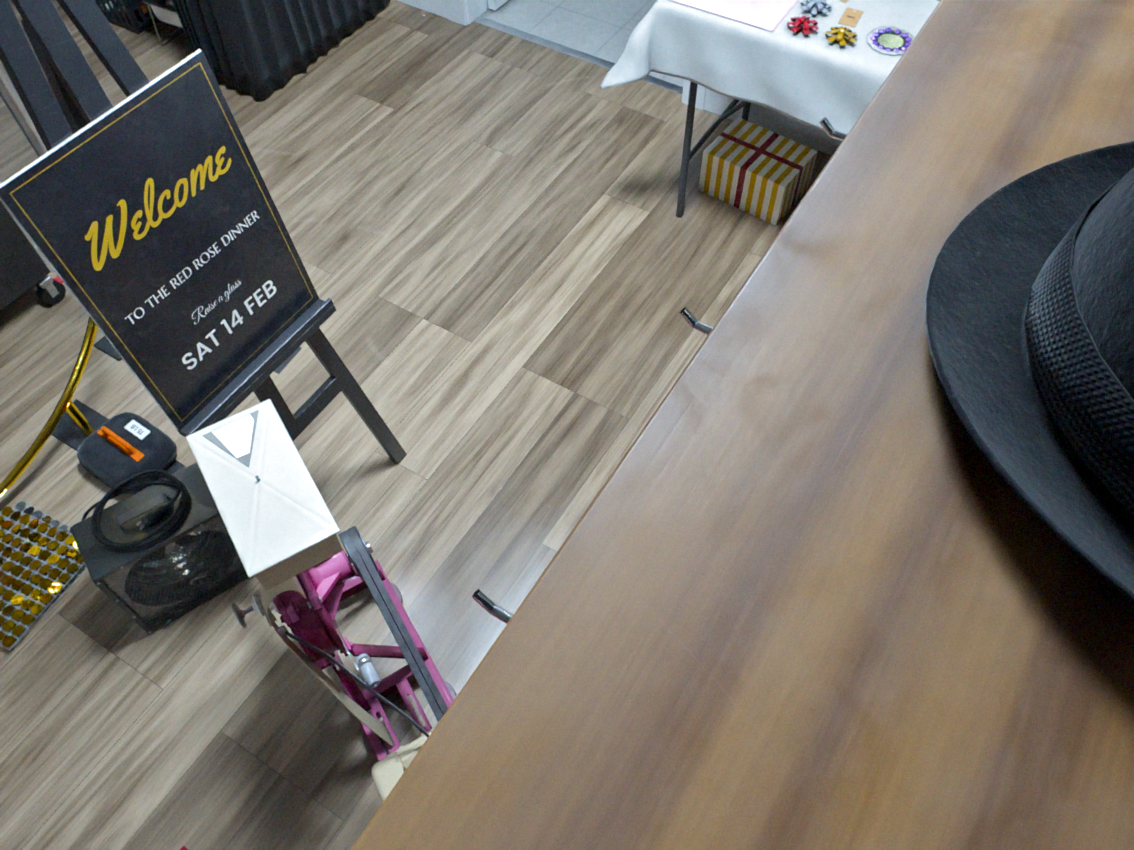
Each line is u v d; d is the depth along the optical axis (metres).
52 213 1.314
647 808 0.217
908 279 0.318
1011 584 0.250
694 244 2.829
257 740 1.953
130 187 1.405
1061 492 0.262
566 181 3.006
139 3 3.467
